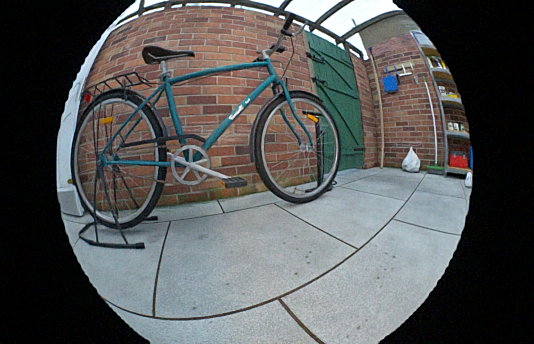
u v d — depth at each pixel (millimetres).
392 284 204
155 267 336
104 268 212
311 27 1463
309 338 144
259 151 739
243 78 1082
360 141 1796
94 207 334
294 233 571
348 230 528
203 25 869
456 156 625
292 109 759
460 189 398
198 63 920
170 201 933
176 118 573
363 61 1834
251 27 1051
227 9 919
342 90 1564
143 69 739
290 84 1263
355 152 1718
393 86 1476
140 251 396
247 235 580
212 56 954
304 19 1333
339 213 696
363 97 1787
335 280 297
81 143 539
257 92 713
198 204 971
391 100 1621
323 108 903
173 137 540
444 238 206
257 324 196
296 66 1274
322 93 1451
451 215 279
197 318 195
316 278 322
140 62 713
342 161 1642
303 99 838
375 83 1792
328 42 1485
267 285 316
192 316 196
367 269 299
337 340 116
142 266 320
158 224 642
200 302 245
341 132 1606
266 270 375
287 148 1294
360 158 1816
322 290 274
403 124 1528
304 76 1319
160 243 479
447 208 356
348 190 1049
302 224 639
